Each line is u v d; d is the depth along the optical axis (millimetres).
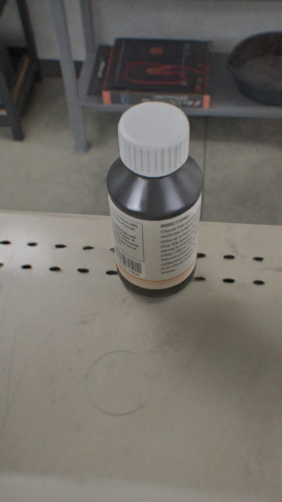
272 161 2351
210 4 2372
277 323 449
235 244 498
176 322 452
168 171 363
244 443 392
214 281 475
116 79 2274
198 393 415
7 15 2512
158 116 363
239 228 509
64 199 2256
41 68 2705
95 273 483
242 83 2243
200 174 396
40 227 517
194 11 2403
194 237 426
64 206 2233
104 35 2534
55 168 2364
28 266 508
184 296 466
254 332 444
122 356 435
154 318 454
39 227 517
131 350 438
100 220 520
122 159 371
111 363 432
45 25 2529
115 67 2316
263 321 450
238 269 482
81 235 510
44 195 2272
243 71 2391
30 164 2383
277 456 387
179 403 411
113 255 495
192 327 448
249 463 384
